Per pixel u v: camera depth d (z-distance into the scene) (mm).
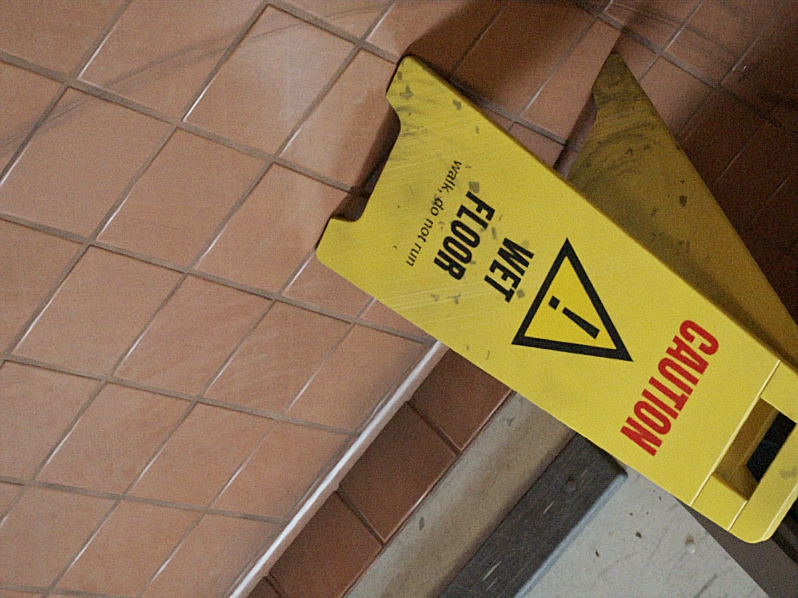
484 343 2268
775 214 2992
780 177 2927
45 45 1906
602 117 2466
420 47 2243
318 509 2734
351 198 2352
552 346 2218
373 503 2684
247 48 2077
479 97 2371
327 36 2139
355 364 2582
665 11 2479
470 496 2615
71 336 2210
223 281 2311
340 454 2704
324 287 2433
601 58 2463
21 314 2138
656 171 2362
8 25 1861
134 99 2027
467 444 2621
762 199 2938
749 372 2093
